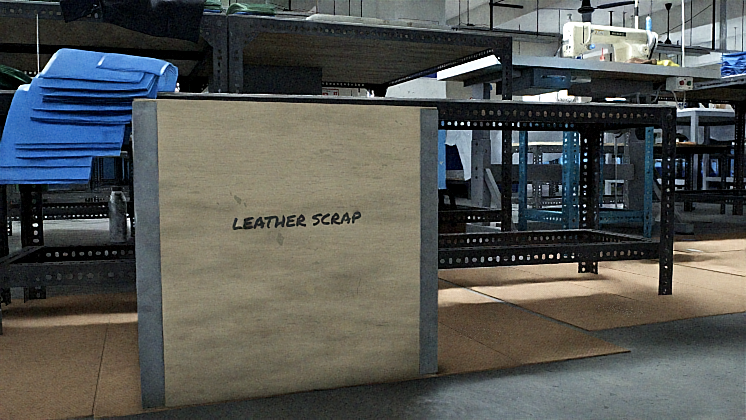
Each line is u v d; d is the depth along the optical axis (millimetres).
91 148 1111
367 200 931
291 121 886
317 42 2219
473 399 892
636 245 1556
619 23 12298
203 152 848
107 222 3847
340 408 861
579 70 2738
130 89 1078
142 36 2088
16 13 1686
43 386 931
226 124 856
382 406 867
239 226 870
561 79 2674
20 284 1223
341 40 2186
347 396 906
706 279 1796
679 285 1710
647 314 1377
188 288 852
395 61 2628
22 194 1523
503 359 1063
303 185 897
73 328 1274
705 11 10424
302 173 896
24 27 1925
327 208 911
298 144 891
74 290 1695
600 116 1509
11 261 1285
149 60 1156
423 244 965
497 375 994
